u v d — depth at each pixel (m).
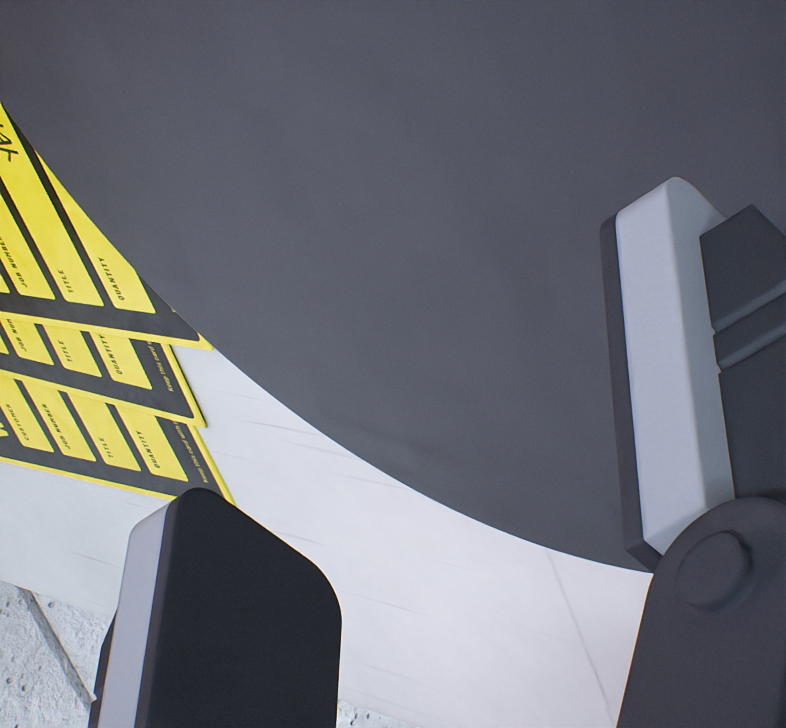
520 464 0.271
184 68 0.266
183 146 0.278
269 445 0.412
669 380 0.135
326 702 0.178
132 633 0.168
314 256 0.273
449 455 0.282
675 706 0.116
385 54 0.236
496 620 0.394
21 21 0.287
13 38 0.291
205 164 0.277
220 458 0.431
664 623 0.120
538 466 0.269
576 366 0.249
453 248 0.251
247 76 0.258
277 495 0.423
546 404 0.258
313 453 0.402
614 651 0.372
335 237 0.267
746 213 0.147
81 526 0.506
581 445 0.259
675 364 0.136
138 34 0.269
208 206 0.284
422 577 0.403
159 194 0.291
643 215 0.149
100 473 0.476
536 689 0.400
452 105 0.234
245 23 0.251
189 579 0.172
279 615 0.179
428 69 0.233
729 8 0.196
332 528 0.416
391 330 0.272
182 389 0.420
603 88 0.215
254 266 0.285
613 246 0.150
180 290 0.304
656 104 0.211
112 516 0.489
